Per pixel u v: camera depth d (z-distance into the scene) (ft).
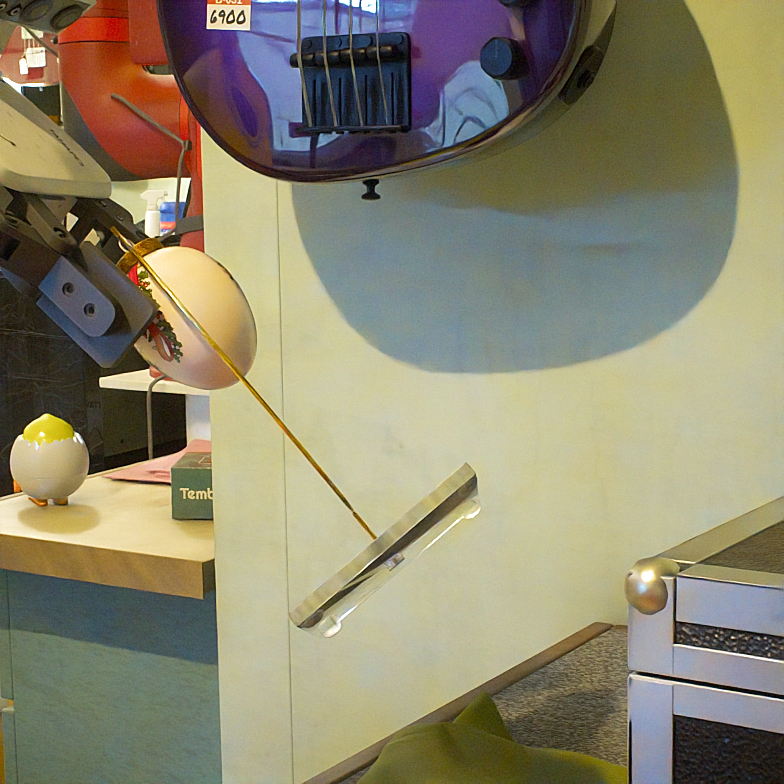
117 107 7.536
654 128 3.679
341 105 3.545
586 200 3.782
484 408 3.982
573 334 3.840
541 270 3.861
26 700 5.191
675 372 3.725
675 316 3.708
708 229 3.645
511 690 3.392
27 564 4.805
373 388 4.134
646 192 3.707
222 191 4.292
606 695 3.350
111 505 5.198
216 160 4.290
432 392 4.049
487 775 2.807
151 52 7.460
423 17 3.431
